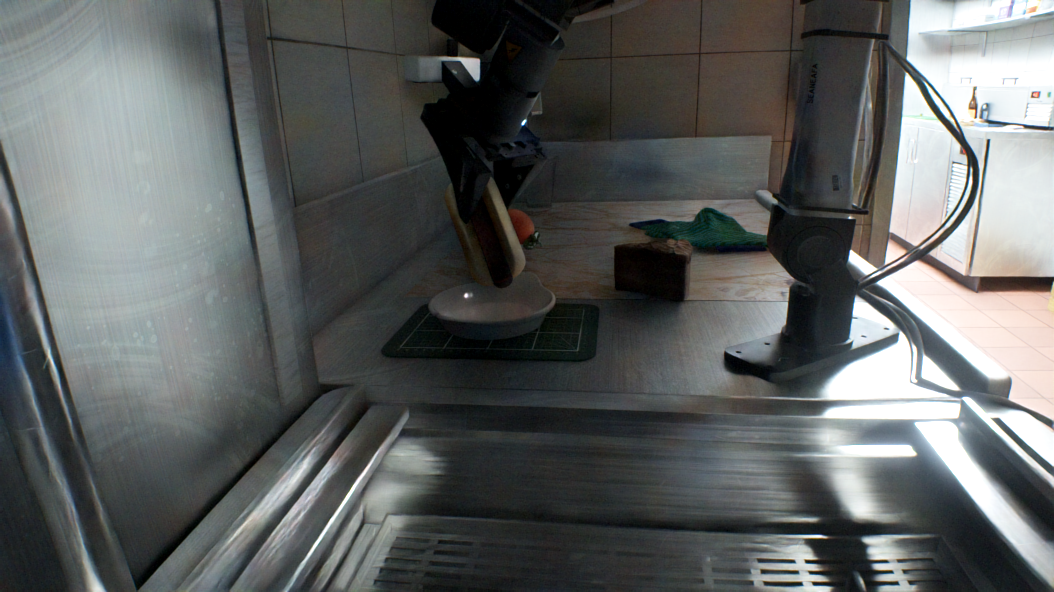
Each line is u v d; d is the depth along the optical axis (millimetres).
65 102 307
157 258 382
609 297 830
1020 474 407
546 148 1515
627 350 663
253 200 480
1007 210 3190
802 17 1368
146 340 372
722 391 569
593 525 571
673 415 539
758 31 1390
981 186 3491
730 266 951
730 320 738
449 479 590
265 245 497
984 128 3173
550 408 553
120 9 341
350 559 569
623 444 514
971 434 474
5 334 235
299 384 551
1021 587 466
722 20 1393
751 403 547
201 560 376
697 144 1467
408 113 1122
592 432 554
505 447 527
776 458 497
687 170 1488
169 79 388
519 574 540
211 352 436
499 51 589
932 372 587
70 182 312
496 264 653
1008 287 3413
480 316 757
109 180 341
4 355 237
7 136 276
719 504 560
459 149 625
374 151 967
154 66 373
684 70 1435
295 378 544
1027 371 2414
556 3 546
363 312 809
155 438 378
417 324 753
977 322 2944
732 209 1375
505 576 538
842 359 620
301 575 372
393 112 1048
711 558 579
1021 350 2608
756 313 758
